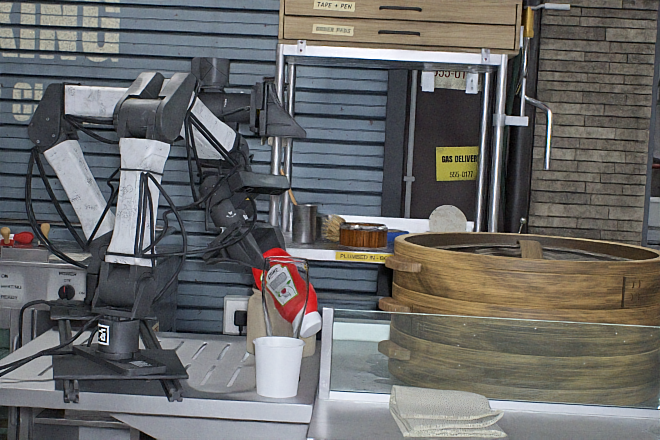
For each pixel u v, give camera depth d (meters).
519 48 3.252
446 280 1.811
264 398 1.740
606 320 1.773
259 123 2.251
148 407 1.724
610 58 3.491
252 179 1.969
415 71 3.495
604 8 3.478
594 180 3.521
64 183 2.277
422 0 3.036
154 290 1.825
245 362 1.992
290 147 3.503
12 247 3.264
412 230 3.518
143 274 1.809
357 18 3.081
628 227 3.528
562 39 3.489
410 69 3.478
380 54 3.049
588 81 3.499
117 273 1.812
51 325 3.192
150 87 1.873
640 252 2.031
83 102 2.258
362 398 1.749
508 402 1.741
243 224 1.983
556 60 3.493
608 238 3.531
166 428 1.939
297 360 1.755
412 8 3.002
